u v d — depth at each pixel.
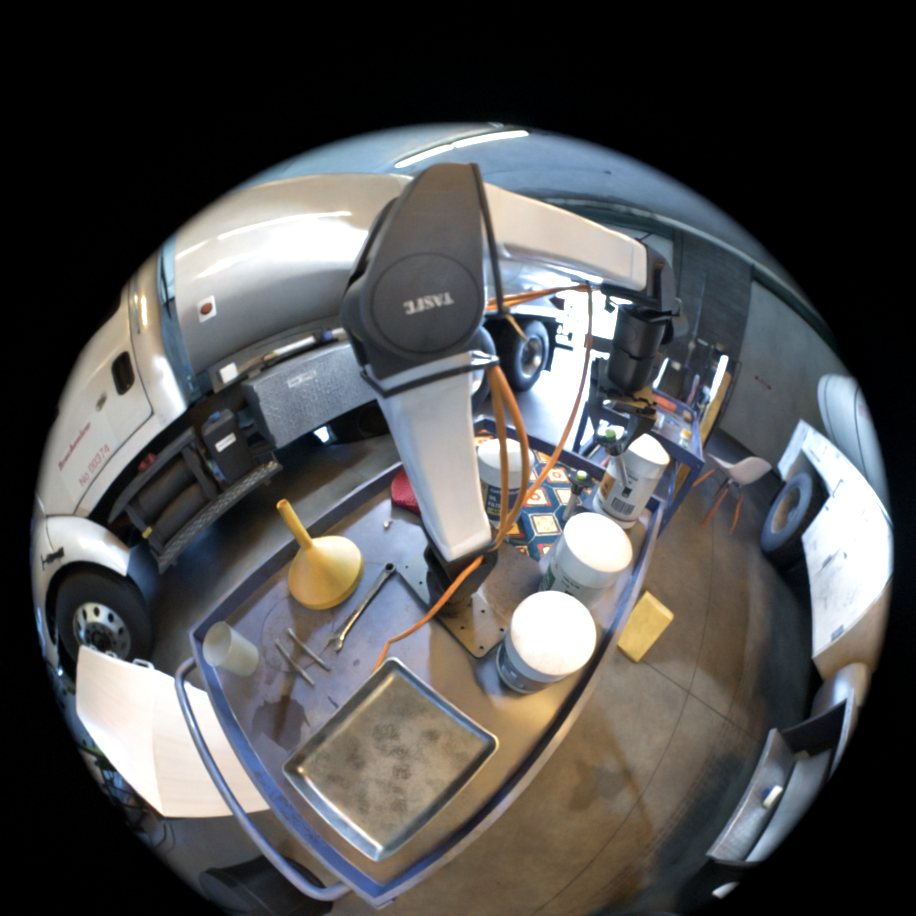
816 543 0.604
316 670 0.339
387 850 0.174
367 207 0.518
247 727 0.266
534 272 1.801
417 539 0.489
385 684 0.329
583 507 0.543
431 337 0.100
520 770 0.256
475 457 0.203
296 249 0.528
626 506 0.458
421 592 0.411
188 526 1.069
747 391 2.346
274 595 0.413
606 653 0.317
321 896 0.087
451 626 0.377
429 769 0.261
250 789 0.432
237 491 1.232
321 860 0.135
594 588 0.300
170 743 0.238
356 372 1.444
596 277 0.117
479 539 0.272
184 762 0.249
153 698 0.252
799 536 0.917
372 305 0.076
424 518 0.265
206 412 1.181
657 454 0.369
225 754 0.419
